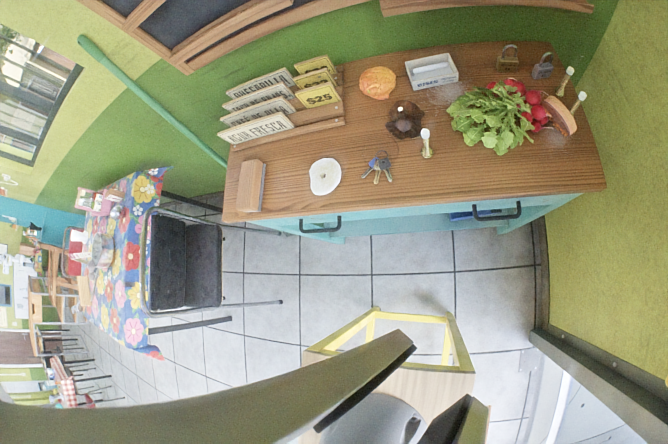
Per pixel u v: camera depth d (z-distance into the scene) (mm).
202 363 1558
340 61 570
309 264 1384
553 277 826
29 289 1653
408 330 1136
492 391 918
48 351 1995
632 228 347
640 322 278
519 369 891
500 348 955
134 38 365
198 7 347
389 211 557
